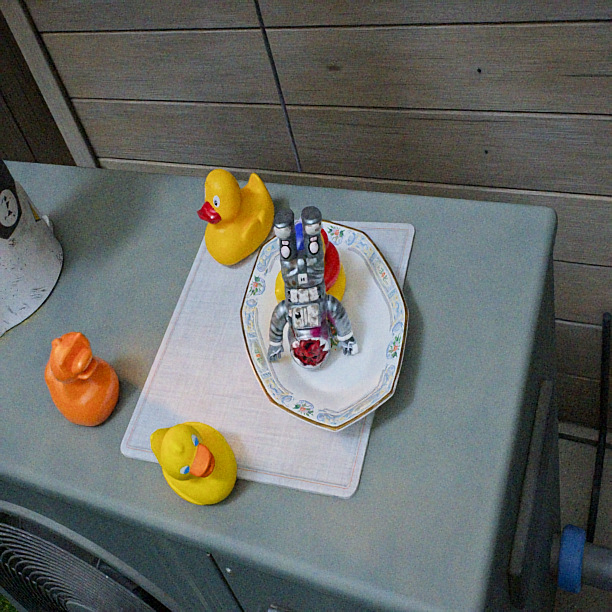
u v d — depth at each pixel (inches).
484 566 26.26
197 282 37.71
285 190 39.78
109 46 54.03
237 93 51.89
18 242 39.05
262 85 50.51
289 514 29.46
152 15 50.47
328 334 31.50
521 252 33.06
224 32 48.97
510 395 29.46
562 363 55.71
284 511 29.60
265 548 28.99
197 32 49.90
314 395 31.18
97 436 34.43
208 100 53.43
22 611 55.65
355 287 34.00
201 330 35.87
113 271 40.29
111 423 34.61
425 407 30.27
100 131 60.48
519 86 42.79
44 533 45.67
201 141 56.40
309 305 30.55
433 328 32.24
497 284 32.51
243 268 37.30
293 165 54.08
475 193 48.89
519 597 31.76
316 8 44.92
